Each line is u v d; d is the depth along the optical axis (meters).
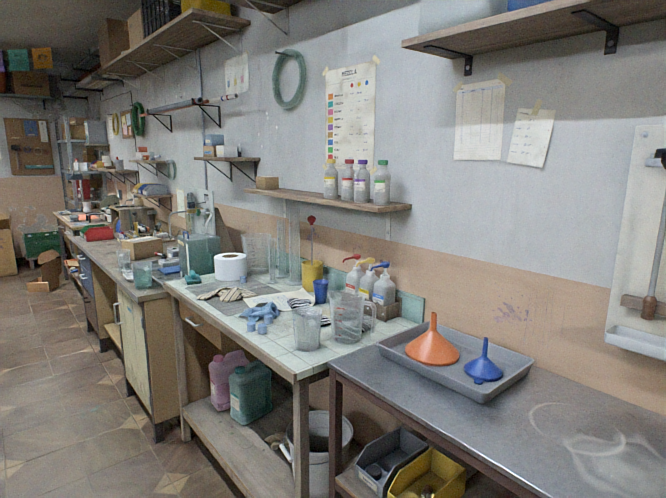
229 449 1.833
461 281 1.392
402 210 1.550
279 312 1.622
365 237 1.723
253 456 1.792
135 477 1.952
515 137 1.185
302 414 1.246
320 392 2.126
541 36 1.048
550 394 1.076
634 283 1.001
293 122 2.006
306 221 2.028
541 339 1.209
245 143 2.389
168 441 2.197
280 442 1.837
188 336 2.192
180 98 3.036
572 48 1.051
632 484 0.783
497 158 1.235
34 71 5.340
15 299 4.285
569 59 1.060
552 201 1.136
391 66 1.503
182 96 3.003
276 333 1.452
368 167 1.655
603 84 1.010
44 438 2.214
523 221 1.205
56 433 2.254
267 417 2.056
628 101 0.976
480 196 1.299
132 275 2.309
